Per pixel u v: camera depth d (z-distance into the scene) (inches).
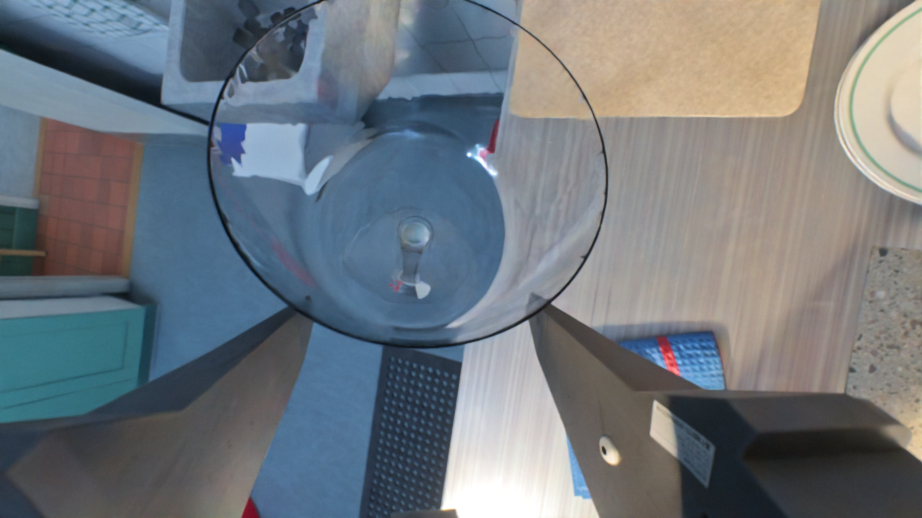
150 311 80.90
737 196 12.55
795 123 12.00
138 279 85.68
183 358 79.01
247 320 71.99
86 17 38.32
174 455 2.53
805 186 11.87
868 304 11.22
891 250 11.05
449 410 54.99
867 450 2.16
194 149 79.09
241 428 3.28
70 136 98.49
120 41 50.28
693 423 2.41
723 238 12.68
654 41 13.51
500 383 15.54
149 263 84.22
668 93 13.31
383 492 59.00
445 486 16.40
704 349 12.34
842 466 2.06
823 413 2.10
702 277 12.88
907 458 2.13
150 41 48.75
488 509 15.62
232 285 73.79
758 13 12.35
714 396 2.32
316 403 65.11
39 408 64.78
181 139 72.57
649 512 2.88
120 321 73.96
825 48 11.76
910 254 10.89
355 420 61.90
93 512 1.98
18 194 108.88
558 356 4.18
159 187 83.42
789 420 2.04
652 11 13.56
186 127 62.49
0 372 60.01
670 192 13.31
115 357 74.35
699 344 12.45
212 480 2.94
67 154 99.02
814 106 11.83
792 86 11.97
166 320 81.46
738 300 12.48
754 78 12.35
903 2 11.09
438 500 55.35
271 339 3.67
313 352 65.61
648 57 13.58
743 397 2.19
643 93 13.61
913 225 10.91
